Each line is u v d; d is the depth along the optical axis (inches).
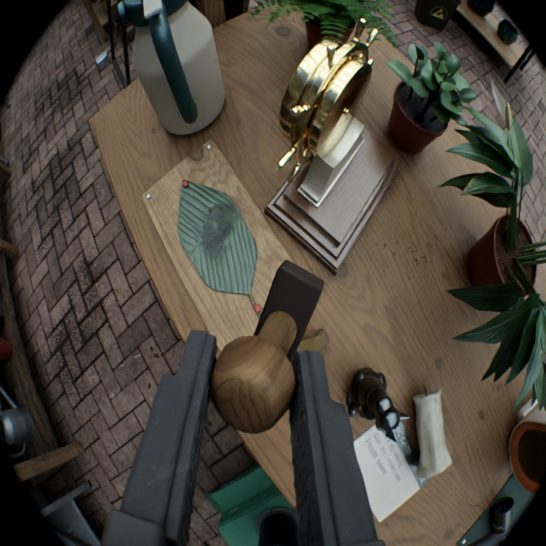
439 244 16.86
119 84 62.49
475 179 10.74
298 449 3.27
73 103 62.17
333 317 16.07
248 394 3.31
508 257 13.14
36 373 48.76
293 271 5.09
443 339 15.83
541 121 64.24
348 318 16.06
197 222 16.54
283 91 18.72
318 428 3.06
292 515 36.84
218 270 16.07
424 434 13.45
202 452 47.61
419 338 15.85
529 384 8.74
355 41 9.05
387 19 67.95
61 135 60.09
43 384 48.41
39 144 60.16
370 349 15.76
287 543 28.82
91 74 64.17
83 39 68.85
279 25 20.23
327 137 11.87
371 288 16.35
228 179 17.11
